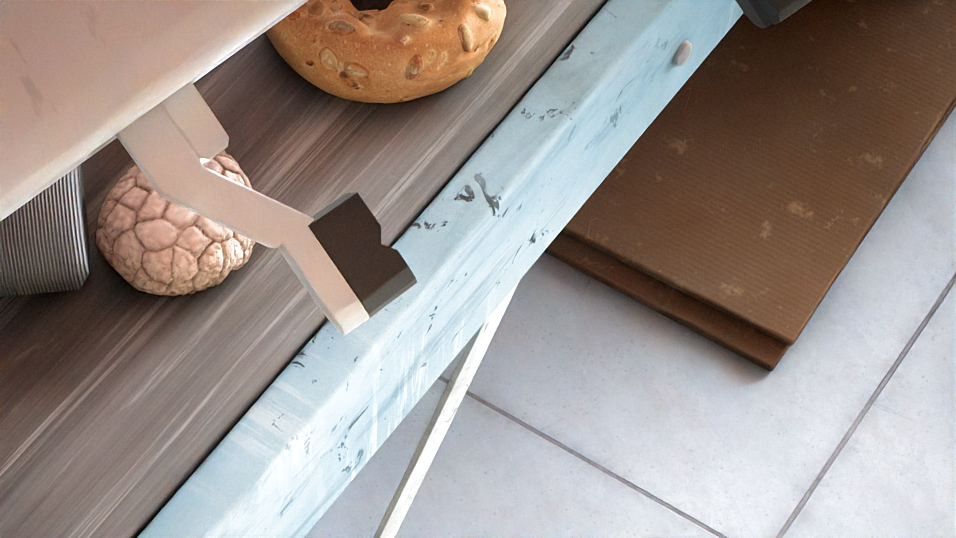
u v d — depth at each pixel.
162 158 0.353
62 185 0.715
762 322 1.522
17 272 0.723
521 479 1.482
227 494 0.714
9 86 0.341
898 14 1.653
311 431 0.731
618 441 1.496
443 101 0.792
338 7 0.783
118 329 0.746
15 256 0.718
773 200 1.572
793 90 1.619
